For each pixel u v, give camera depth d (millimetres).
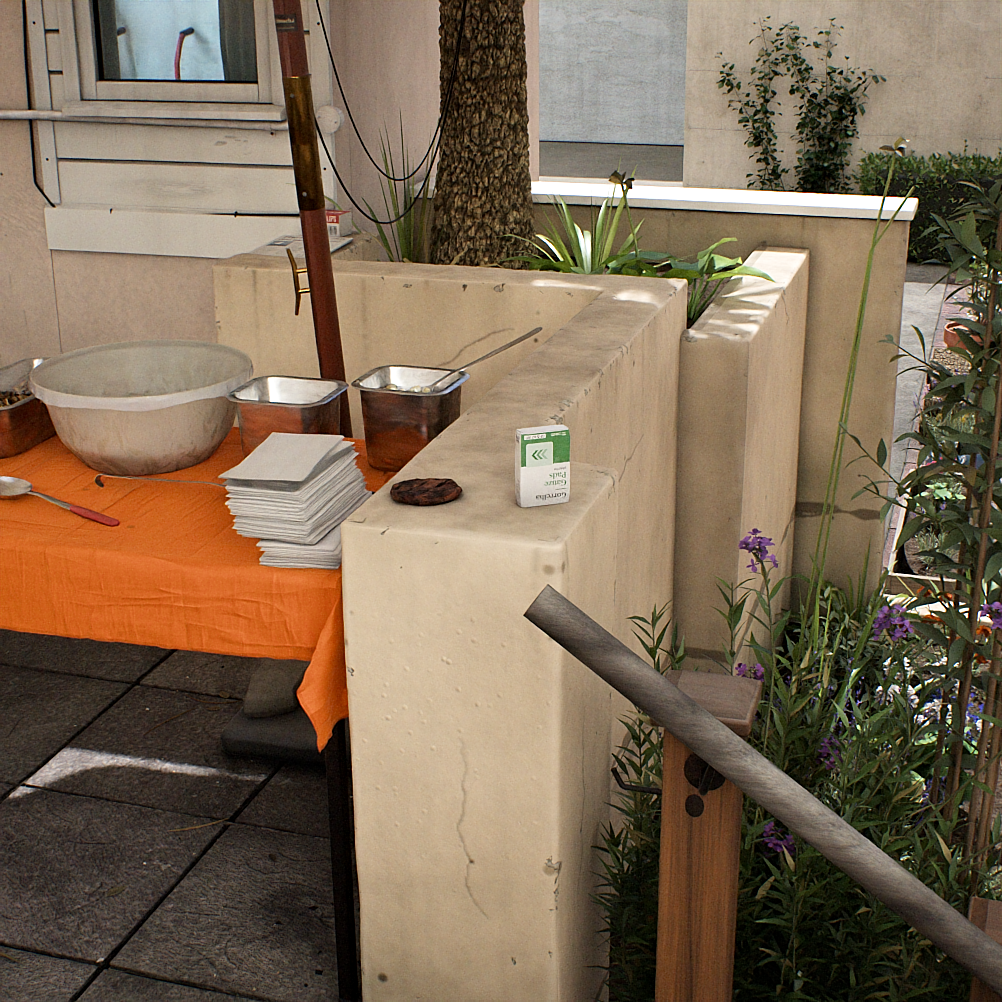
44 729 3410
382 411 2645
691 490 3584
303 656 2309
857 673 4113
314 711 2221
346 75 4124
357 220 4291
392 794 2242
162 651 3767
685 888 2044
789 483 4400
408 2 4486
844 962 2243
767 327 3667
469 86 3960
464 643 2122
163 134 4209
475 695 2145
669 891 2053
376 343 3621
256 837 3005
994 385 2843
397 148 4517
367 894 2317
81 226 4360
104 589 2374
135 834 3016
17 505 2556
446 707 2164
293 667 3414
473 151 4005
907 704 2132
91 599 2385
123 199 4309
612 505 2292
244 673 3654
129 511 2527
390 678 2176
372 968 2360
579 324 3115
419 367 2749
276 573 2277
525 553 2050
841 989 2249
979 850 2206
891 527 6954
